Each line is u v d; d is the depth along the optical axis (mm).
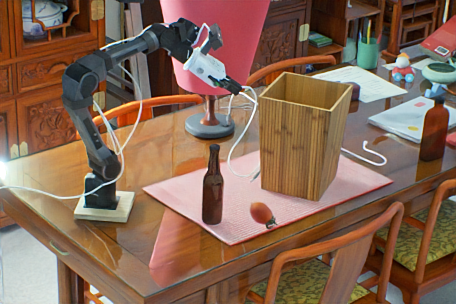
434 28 5728
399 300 3939
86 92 2595
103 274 2589
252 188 2976
